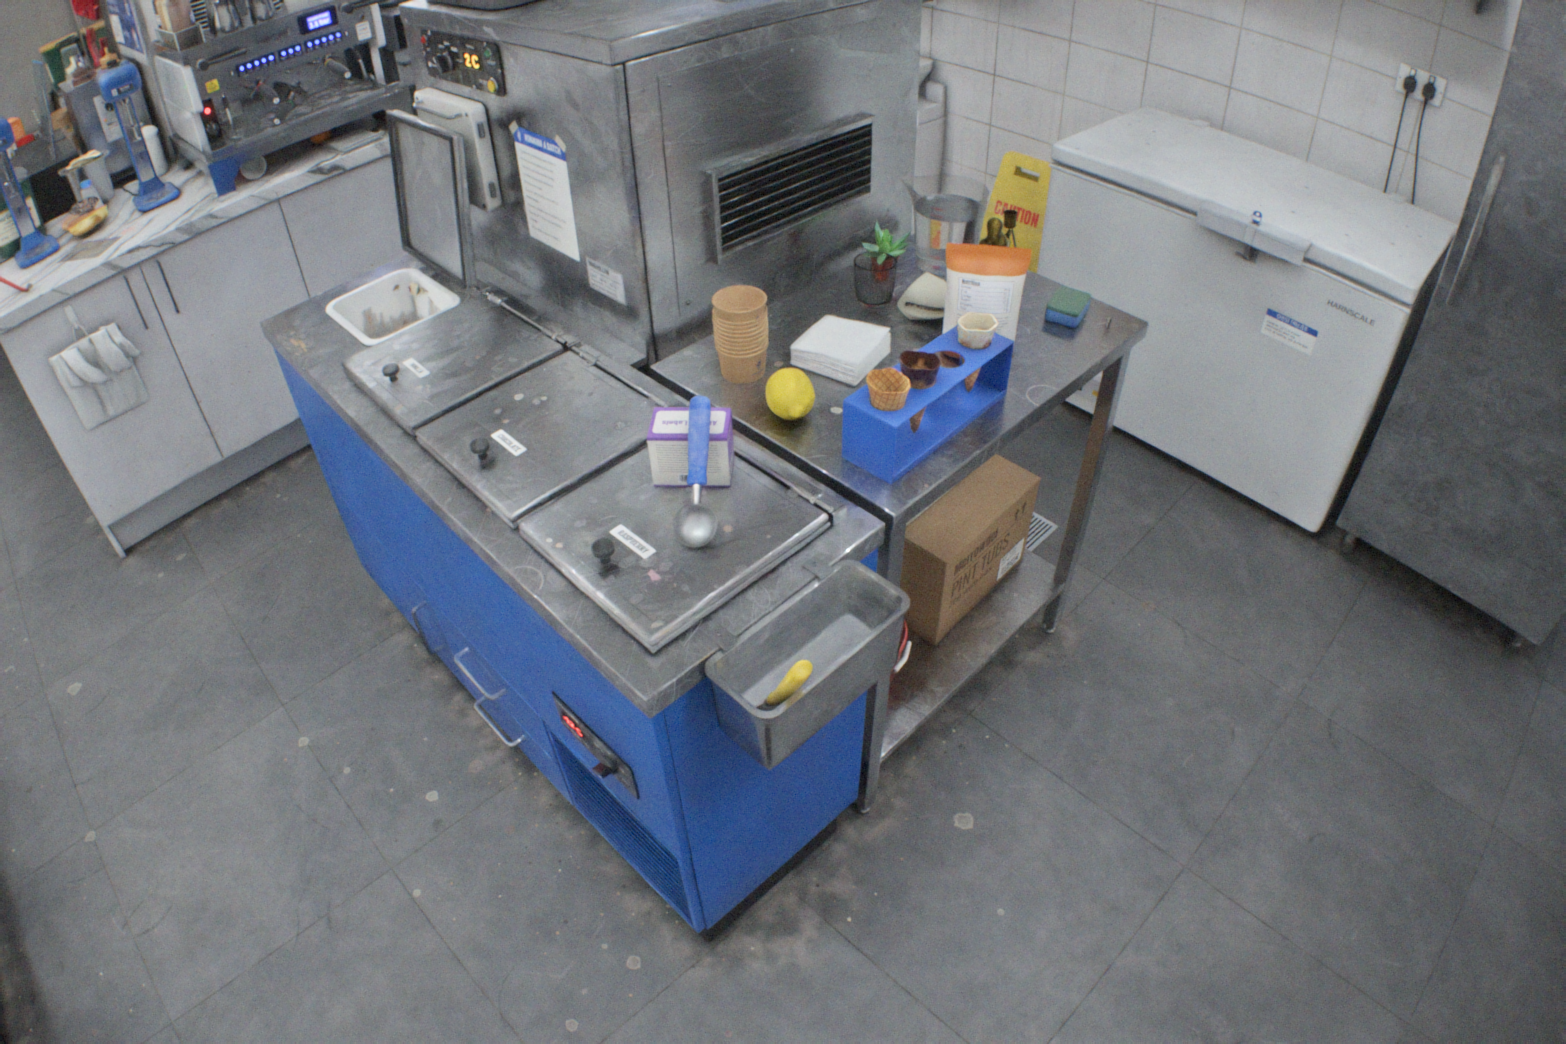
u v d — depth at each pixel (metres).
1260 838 1.850
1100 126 2.575
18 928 1.707
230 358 2.581
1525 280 1.647
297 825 1.954
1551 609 1.926
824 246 1.841
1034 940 1.733
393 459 1.462
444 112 1.682
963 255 1.492
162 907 1.785
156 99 2.541
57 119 3.003
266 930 1.763
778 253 1.757
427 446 1.456
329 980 1.690
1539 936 1.572
